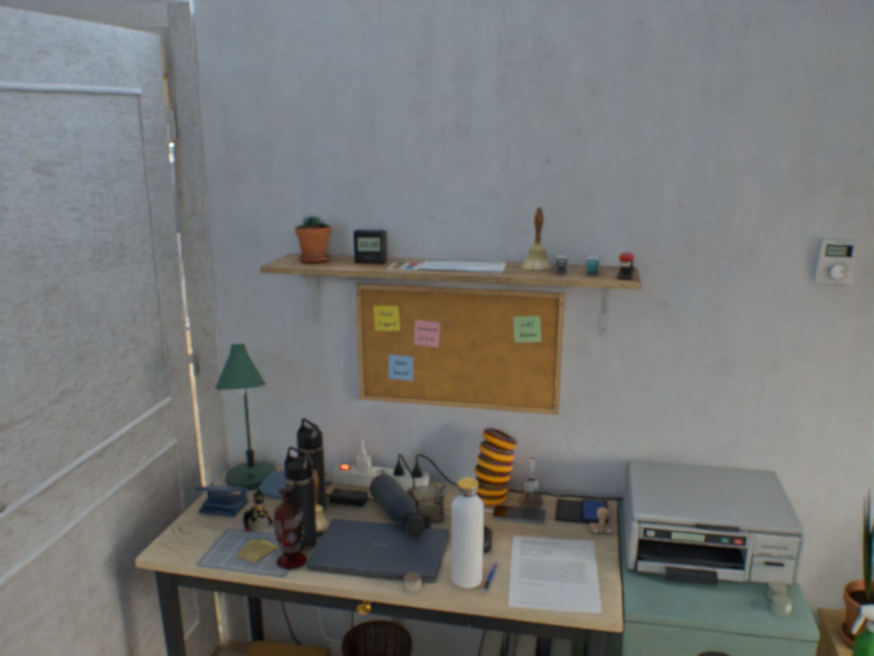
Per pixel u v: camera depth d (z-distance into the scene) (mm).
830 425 1975
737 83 1792
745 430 2027
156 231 2061
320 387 2257
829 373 1938
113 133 1839
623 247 1958
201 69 2056
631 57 1825
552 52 1859
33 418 1608
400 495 1948
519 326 2064
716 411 2029
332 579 1748
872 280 1852
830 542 2065
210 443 2380
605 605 1651
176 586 1894
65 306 1697
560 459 2162
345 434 2284
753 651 1586
